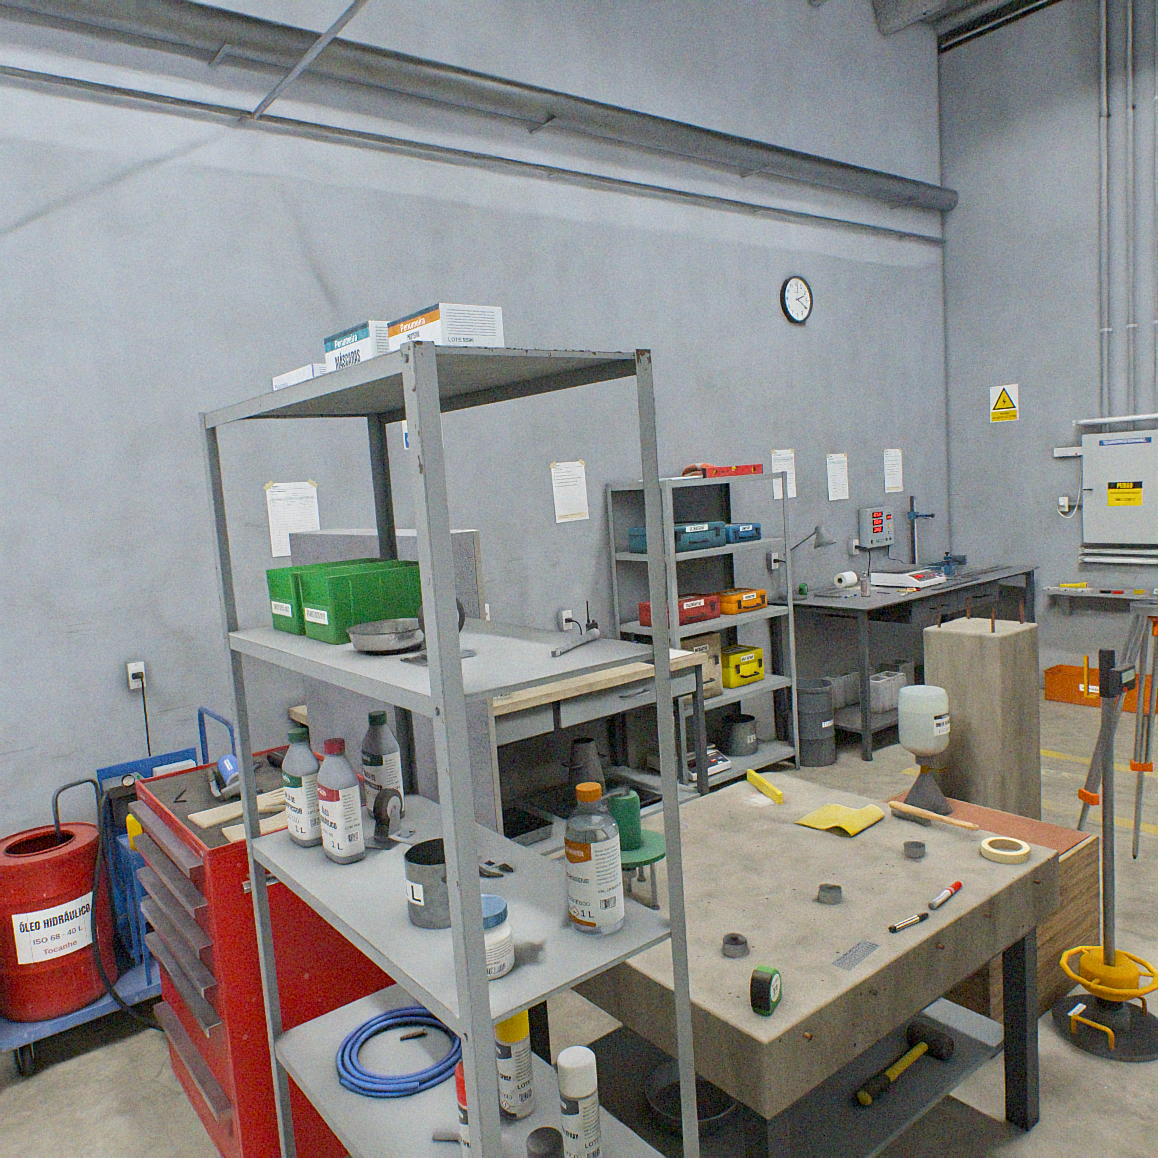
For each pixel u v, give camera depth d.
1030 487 6.292
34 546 3.188
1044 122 5.938
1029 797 3.421
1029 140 6.025
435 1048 1.907
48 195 3.170
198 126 3.460
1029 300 6.147
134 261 3.345
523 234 4.378
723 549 4.651
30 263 3.146
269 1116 2.078
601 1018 2.894
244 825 1.934
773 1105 1.603
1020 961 2.252
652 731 5.033
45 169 3.161
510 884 1.638
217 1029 2.094
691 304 5.078
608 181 4.620
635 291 4.824
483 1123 1.228
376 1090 1.761
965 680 3.353
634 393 4.850
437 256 4.102
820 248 5.744
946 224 6.540
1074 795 4.439
